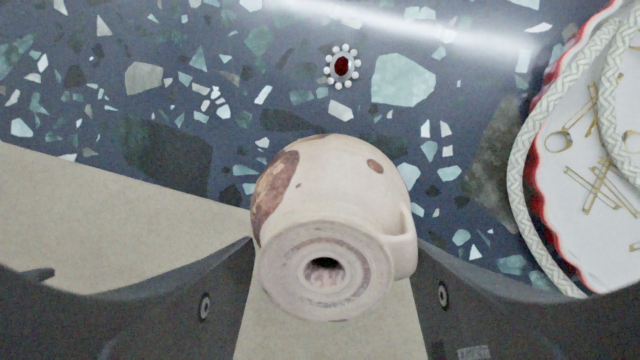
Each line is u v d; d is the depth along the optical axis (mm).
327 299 124
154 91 354
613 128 281
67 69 364
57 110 369
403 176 331
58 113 369
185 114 352
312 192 122
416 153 327
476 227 326
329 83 326
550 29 305
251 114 344
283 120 340
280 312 359
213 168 353
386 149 330
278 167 131
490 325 76
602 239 305
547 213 274
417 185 330
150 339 69
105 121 363
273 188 129
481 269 97
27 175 382
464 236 328
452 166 324
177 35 346
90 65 360
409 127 326
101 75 360
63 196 379
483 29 311
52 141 372
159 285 82
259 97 341
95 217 376
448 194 327
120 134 362
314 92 334
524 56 309
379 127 330
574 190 305
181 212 364
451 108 320
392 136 329
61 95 367
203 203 360
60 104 368
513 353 68
